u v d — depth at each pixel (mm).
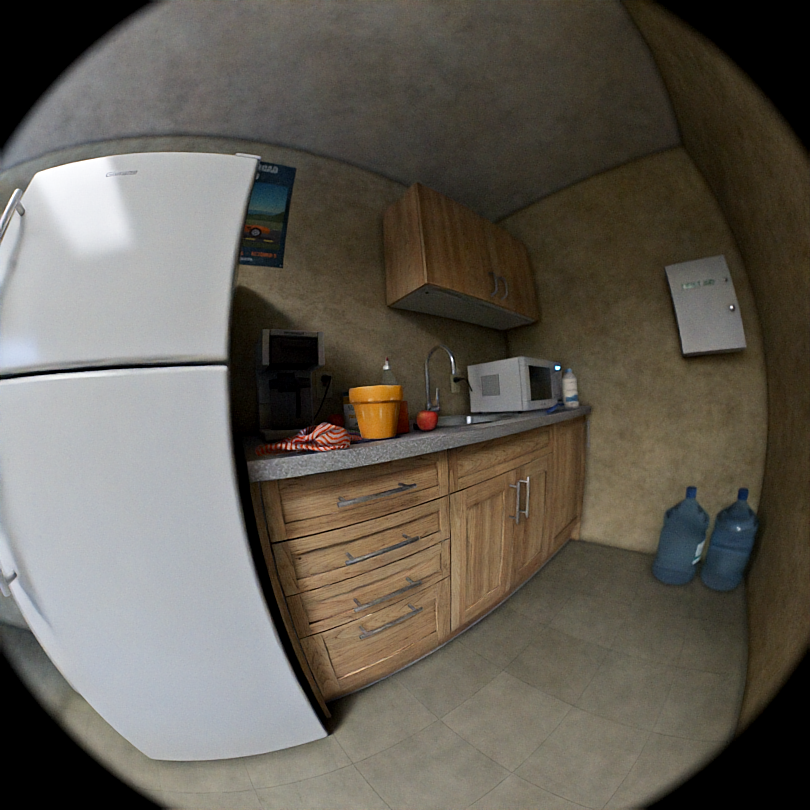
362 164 1227
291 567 487
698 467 869
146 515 277
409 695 567
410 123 936
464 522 788
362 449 561
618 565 1052
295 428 741
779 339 365
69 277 189
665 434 1044
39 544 125
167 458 310
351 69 572
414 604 665
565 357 1552
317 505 543
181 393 329
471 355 1678
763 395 552
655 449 1091
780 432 395
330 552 549
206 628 294
